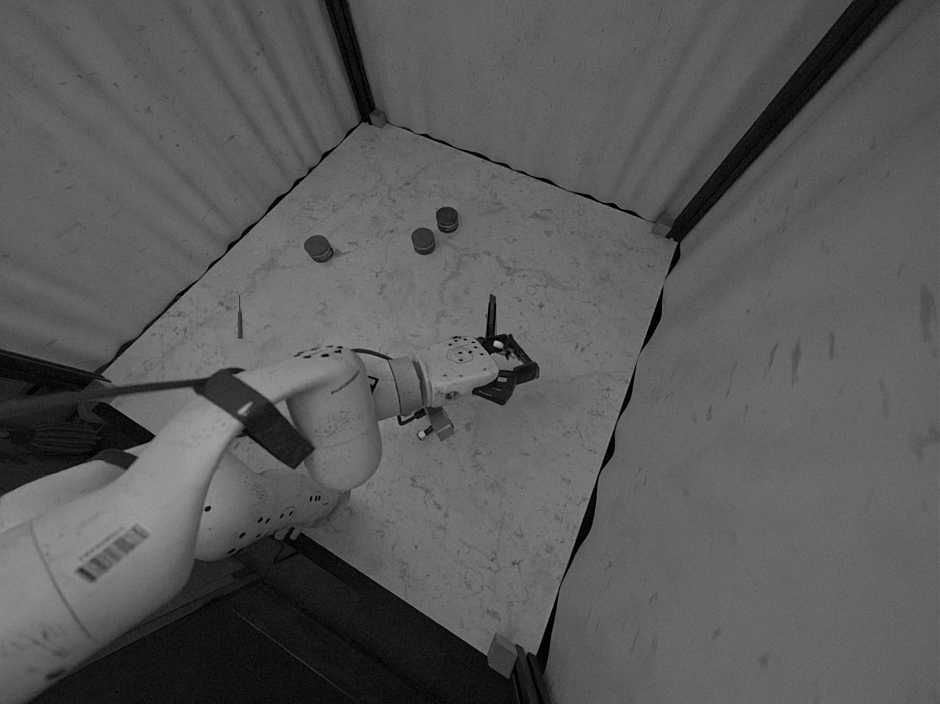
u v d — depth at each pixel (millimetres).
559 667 484
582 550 581
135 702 668
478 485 639
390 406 369
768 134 606
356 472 290
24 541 152
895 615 180
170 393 700
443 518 615
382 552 592
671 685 280
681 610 313
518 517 618
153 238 692
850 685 181
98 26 507
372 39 857
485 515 618
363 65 943
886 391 234
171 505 179
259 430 217
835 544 221
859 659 184
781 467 279
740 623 256
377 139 1033
